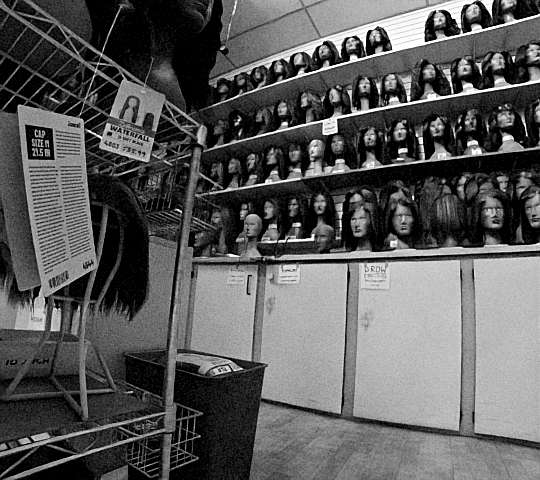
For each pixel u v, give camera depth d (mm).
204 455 679
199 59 678
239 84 3391
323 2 2807
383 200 1978
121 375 896
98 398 437
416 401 1345
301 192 2894
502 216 1344
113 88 470
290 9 2927
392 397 1405
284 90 3120
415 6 2710
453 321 1357
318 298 1733
